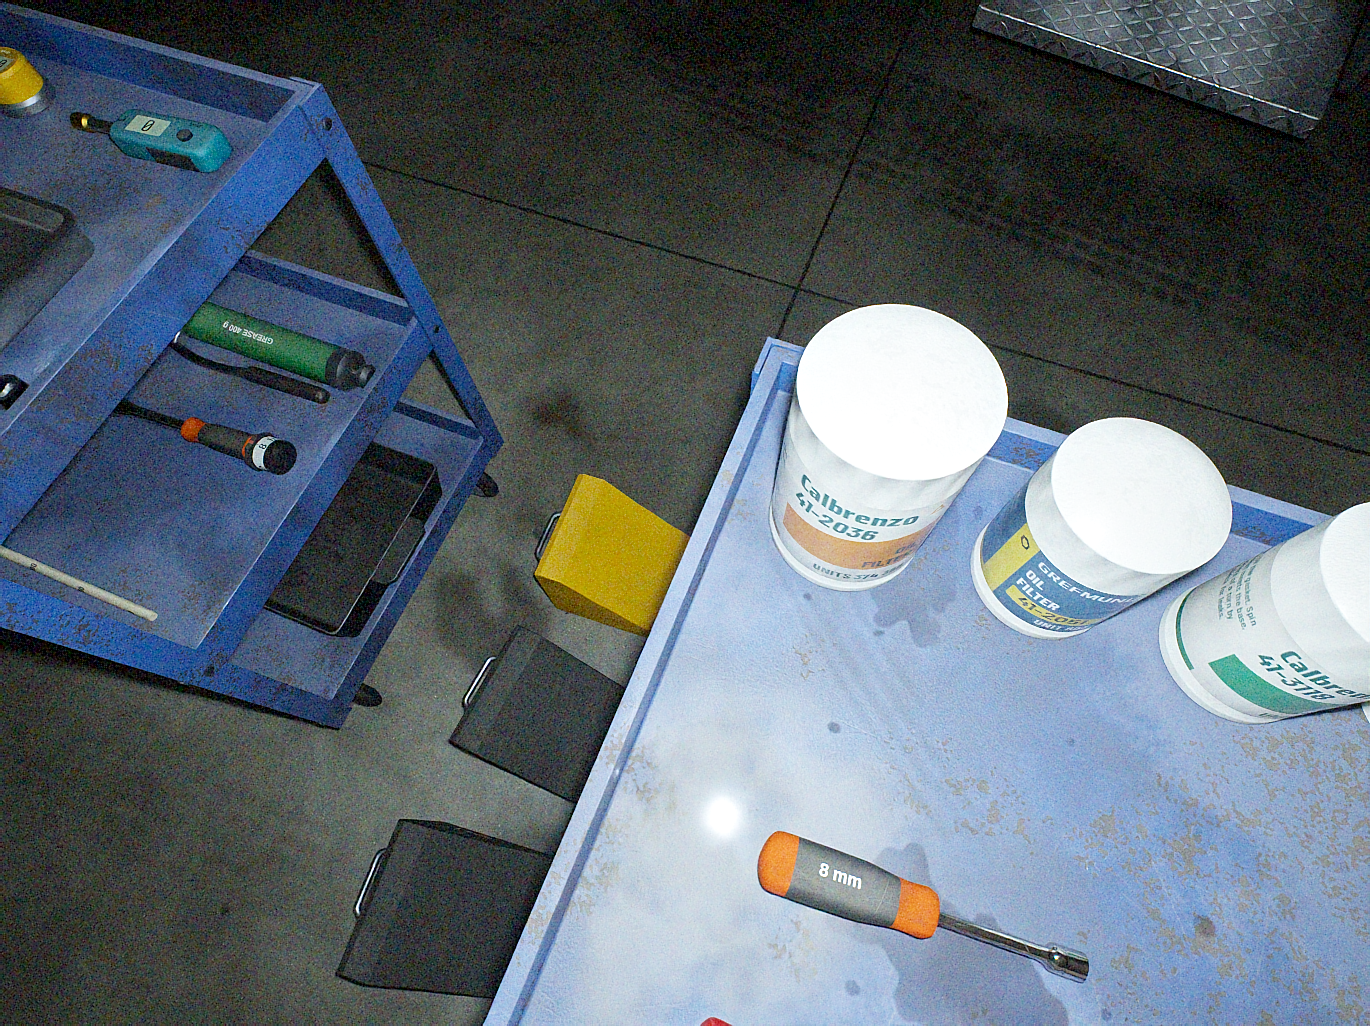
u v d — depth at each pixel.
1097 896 0.432
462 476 1.266
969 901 0.432
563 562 1.209
